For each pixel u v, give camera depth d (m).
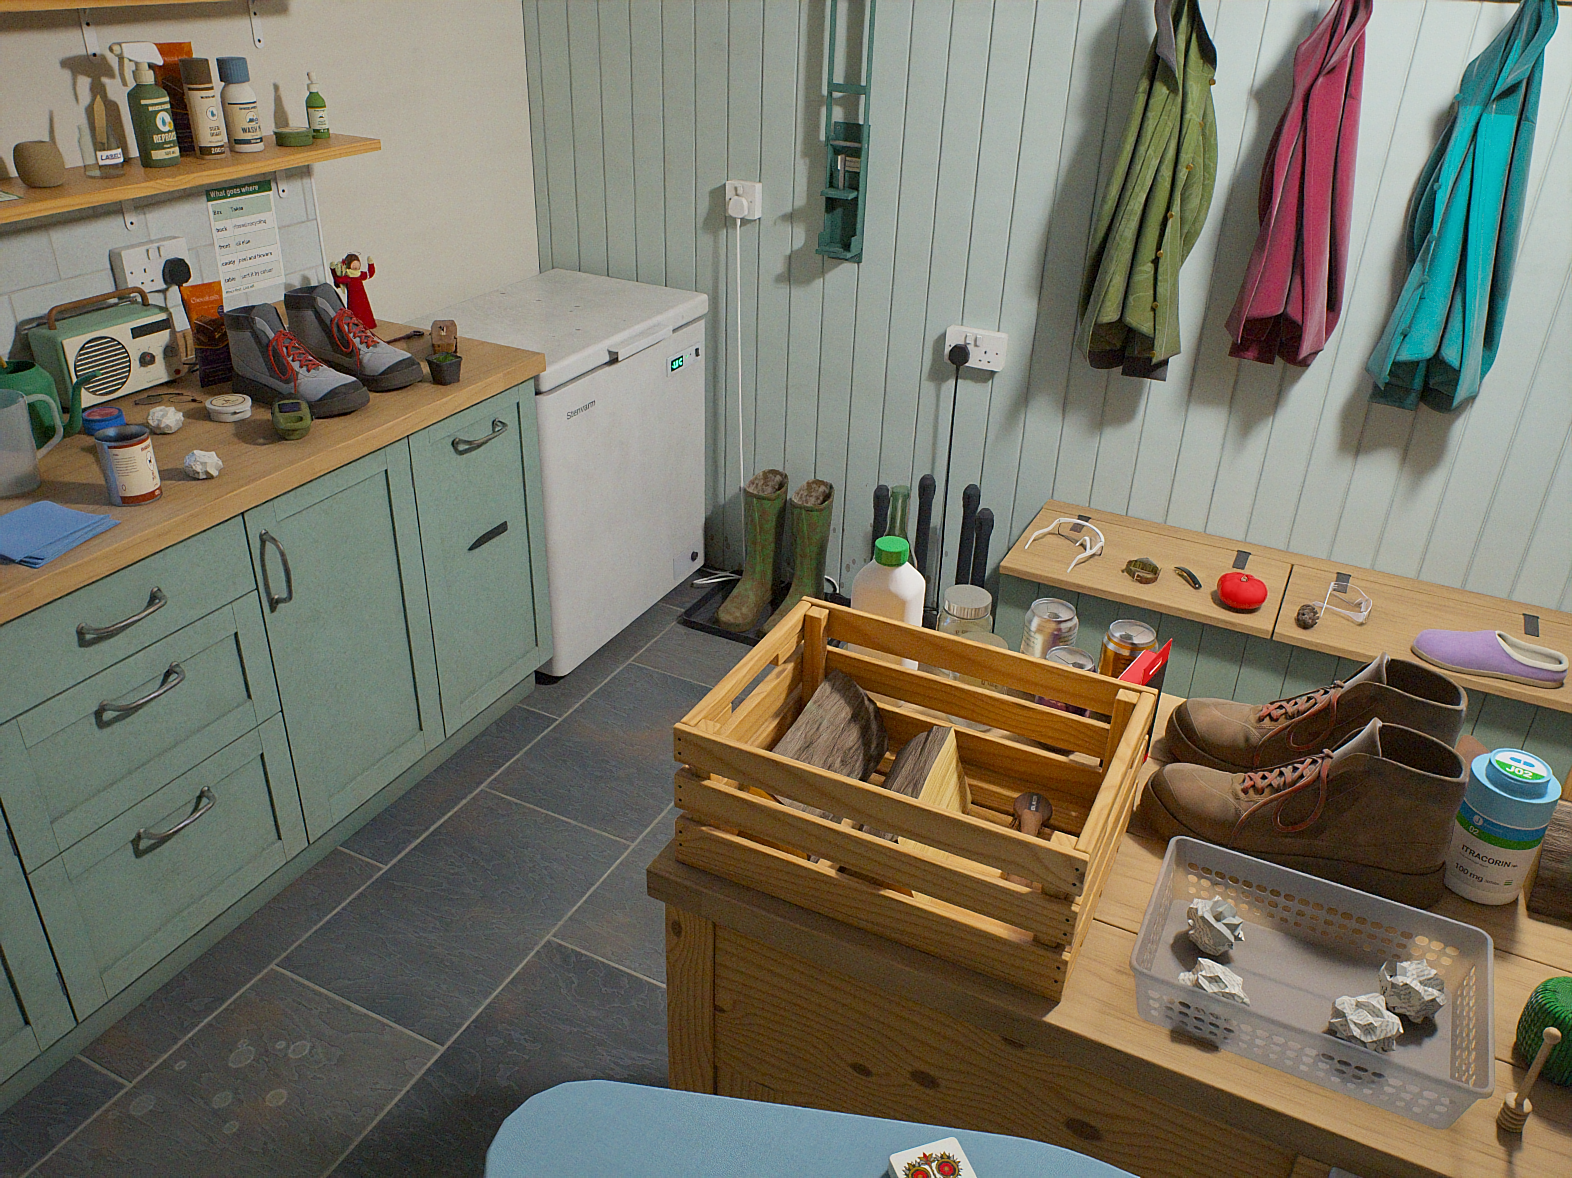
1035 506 3.154
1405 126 2.442
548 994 2.245
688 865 1.271
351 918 2.396
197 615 2.019
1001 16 2.696
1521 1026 1.080
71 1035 2.075
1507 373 2.544
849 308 3.156
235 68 2.347
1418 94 2.410
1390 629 2.591
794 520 3.311
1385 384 2.556
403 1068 2.093
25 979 1.891
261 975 2.265
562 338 2.895
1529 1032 1.067
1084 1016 1.112
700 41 3.035
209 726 2.099
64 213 2.252
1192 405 2.864
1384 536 2.793
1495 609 2.688
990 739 1.392
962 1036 1.187
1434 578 2.782
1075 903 1.081
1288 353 2.660
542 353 2.639
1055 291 2.897
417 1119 2.006
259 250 2.656
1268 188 2.496
